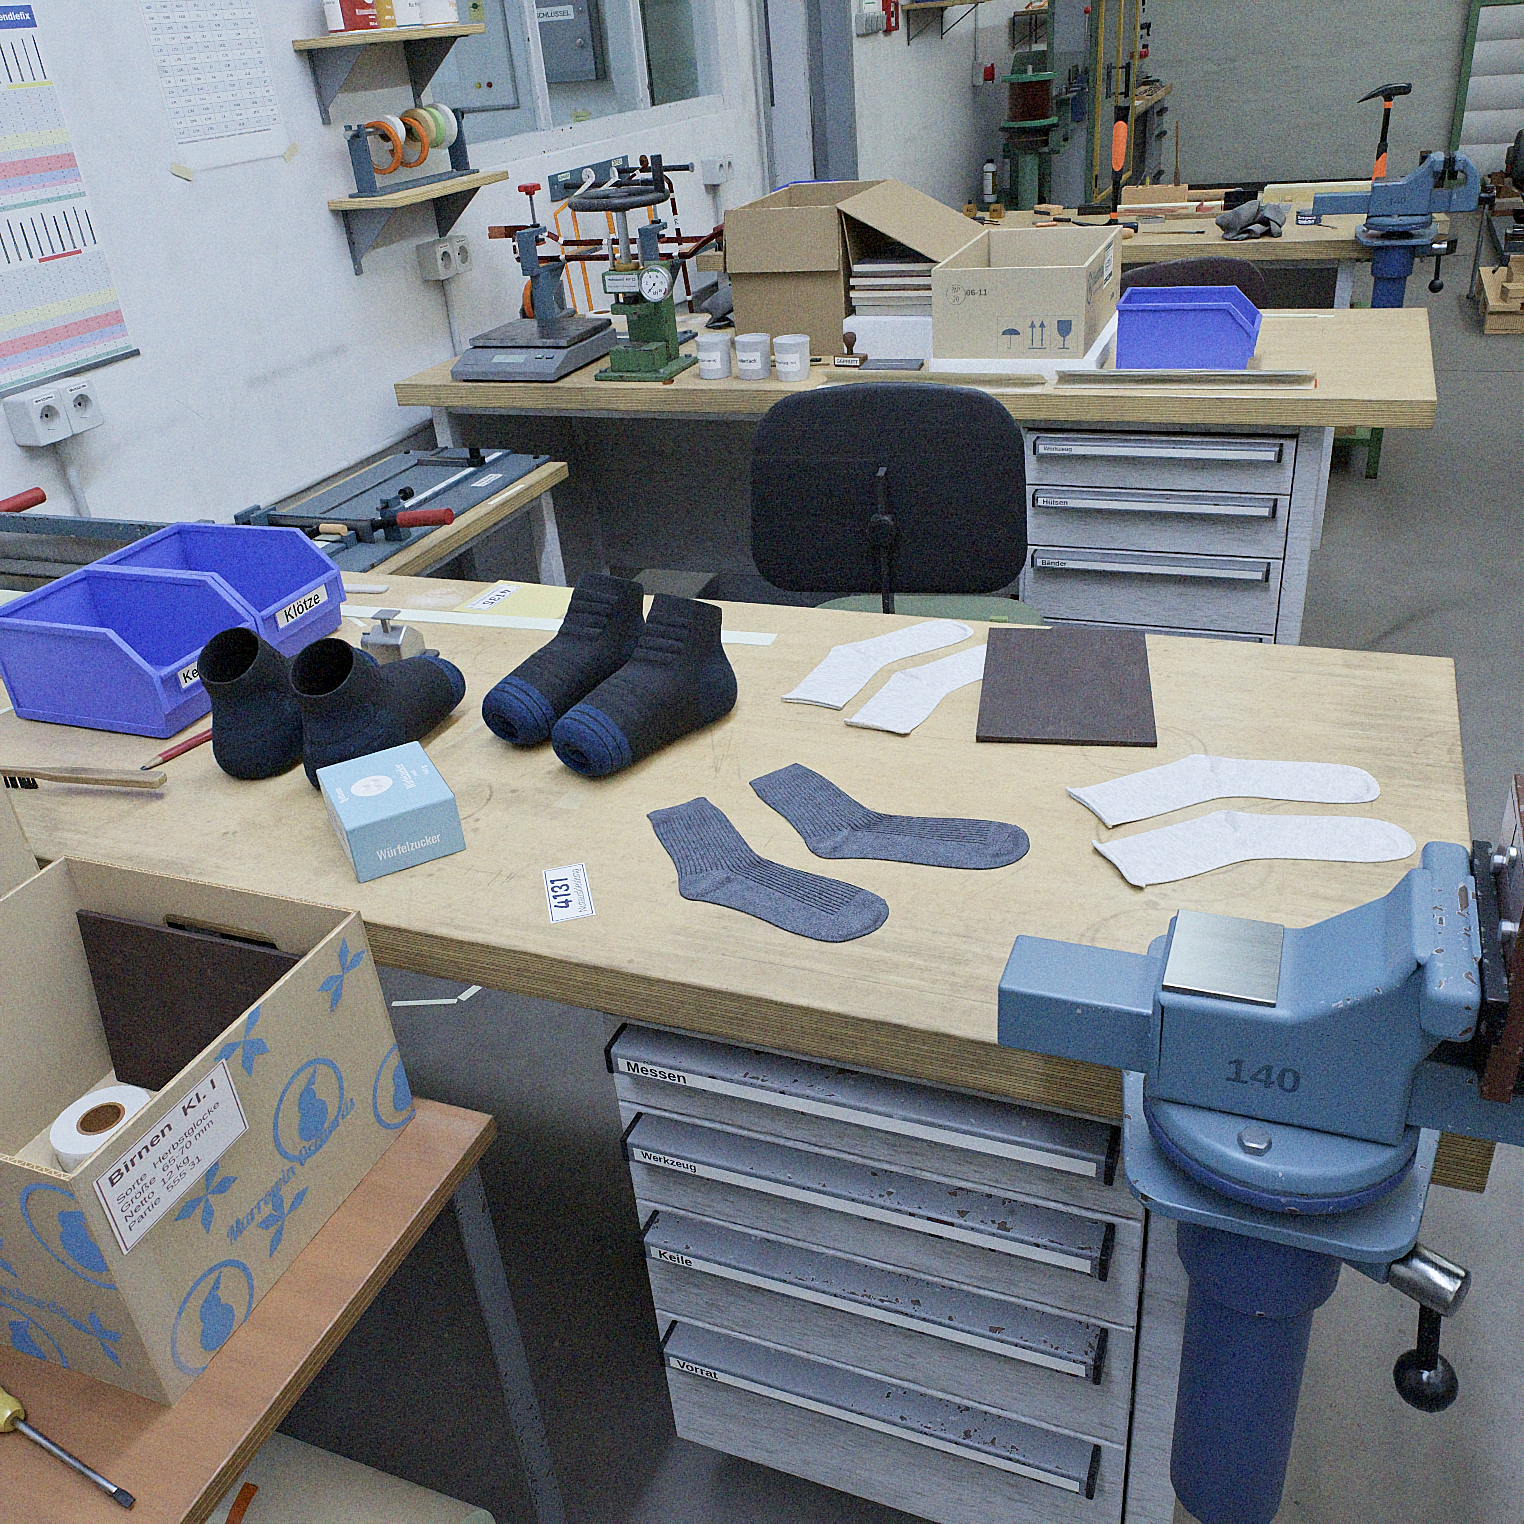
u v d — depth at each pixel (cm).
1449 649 323.7
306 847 121.4
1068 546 252.0
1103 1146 93.8
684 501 346.1
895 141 591.9
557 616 164.2
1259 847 108.4
